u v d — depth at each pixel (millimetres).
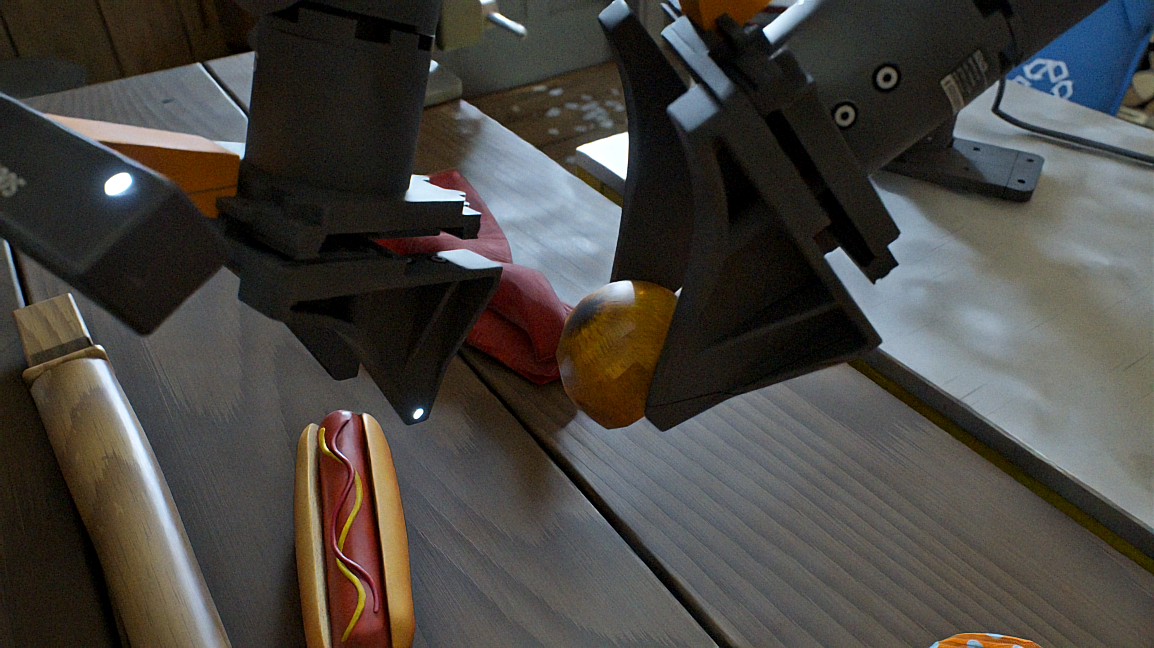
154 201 189
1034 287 546
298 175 274
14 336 531
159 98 830
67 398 445
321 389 488
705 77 217
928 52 235
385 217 281
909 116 245
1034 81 2060
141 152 232
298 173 274
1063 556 391
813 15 246
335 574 354
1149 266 564
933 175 656
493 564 391
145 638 335
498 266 325
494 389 491
